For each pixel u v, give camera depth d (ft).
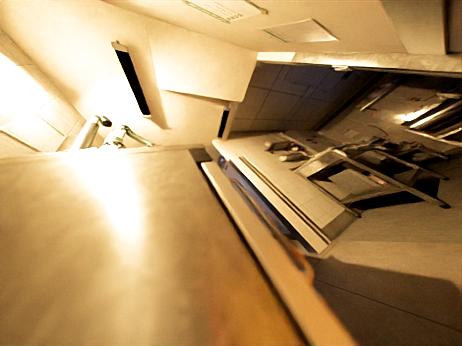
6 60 1.821
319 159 4.225
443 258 1.526
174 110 4.139
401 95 7.382
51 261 0.424
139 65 2.858
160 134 4.778
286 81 5.859
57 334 0.322
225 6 1.314
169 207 0.660
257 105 6.561
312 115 9.742
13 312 0.336
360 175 3.860
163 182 0.787
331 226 3.402
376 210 3.740
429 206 2.758
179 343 0.345
